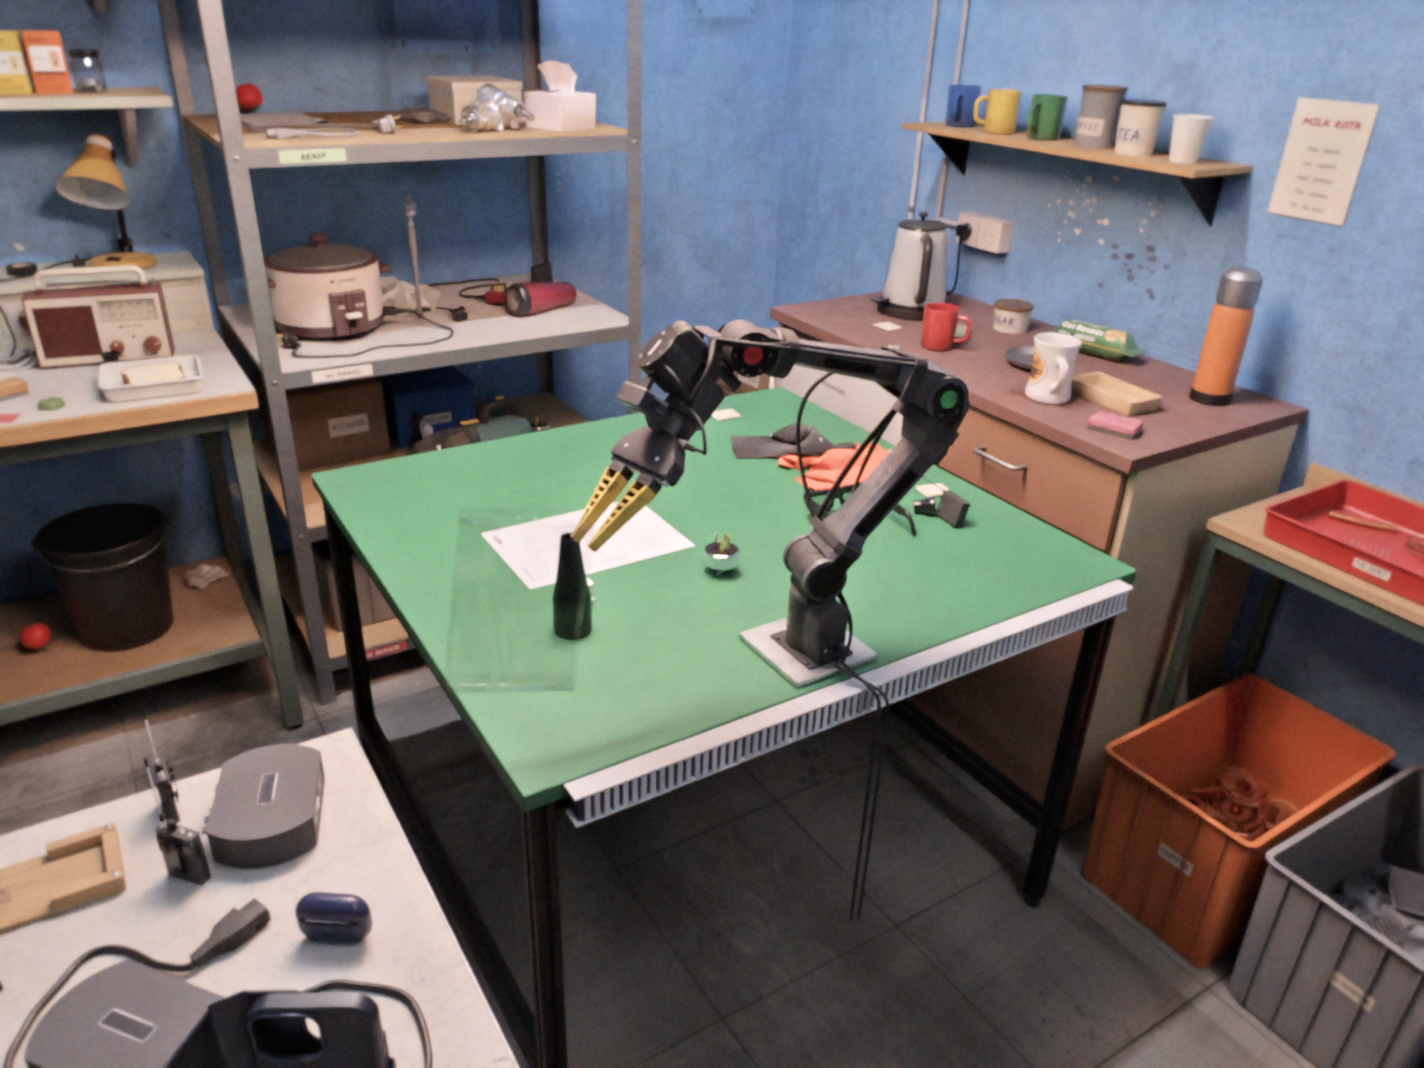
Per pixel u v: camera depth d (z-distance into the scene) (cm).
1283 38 194.2
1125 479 183.7
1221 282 197.5
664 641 146.6
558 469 198.4
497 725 128.6
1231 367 201.1
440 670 138.8
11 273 224.3
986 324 252.6
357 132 216.3
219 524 282.8
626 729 128.7
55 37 209.8
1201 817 183.3
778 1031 178.3
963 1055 175.4
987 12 250.5
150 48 231.1
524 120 234.7
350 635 206.5
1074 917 202.9
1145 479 183.9
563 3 275.0
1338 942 166.1
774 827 222.4
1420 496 191.5
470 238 287.6
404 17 256.0
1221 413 201.2
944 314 226.9
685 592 158.9
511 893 203.8
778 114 323.9
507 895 203.3
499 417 268.9
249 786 100.7
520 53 274.4
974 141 262.7
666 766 123.6
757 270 343.9
